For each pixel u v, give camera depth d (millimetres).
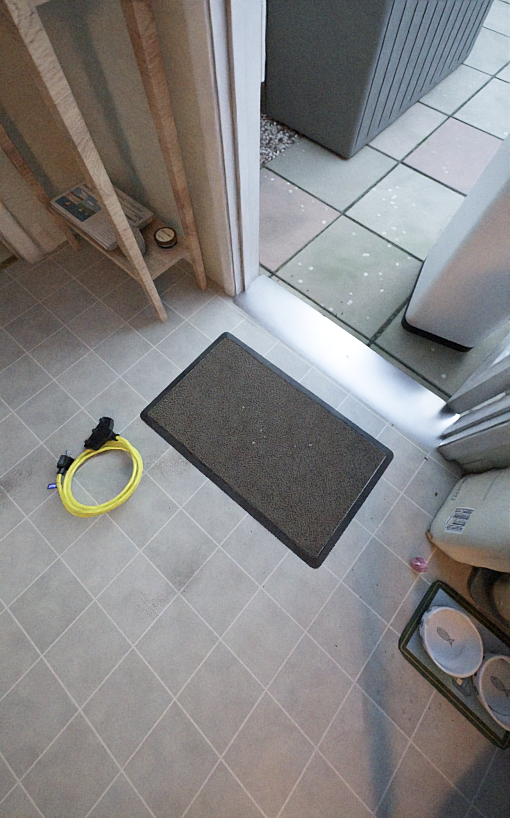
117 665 715
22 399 946
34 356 1000
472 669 685
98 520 826
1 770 653
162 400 946
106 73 737
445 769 663
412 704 699
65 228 1075
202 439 904
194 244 918
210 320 1060
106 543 806
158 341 1027
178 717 684
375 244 1203
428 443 911
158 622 745
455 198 1303
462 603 766
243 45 542
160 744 669
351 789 650
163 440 907
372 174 1353
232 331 1046
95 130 942
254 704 694
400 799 646
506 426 661
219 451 892
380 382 975
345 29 1075
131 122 800
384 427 933
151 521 827
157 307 976
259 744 671
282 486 860
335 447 902
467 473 874
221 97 580
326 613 757
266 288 1101
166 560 794
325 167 1363
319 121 1331
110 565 788
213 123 612
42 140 954
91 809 635
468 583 786
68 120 517
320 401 956
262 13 723
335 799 644
